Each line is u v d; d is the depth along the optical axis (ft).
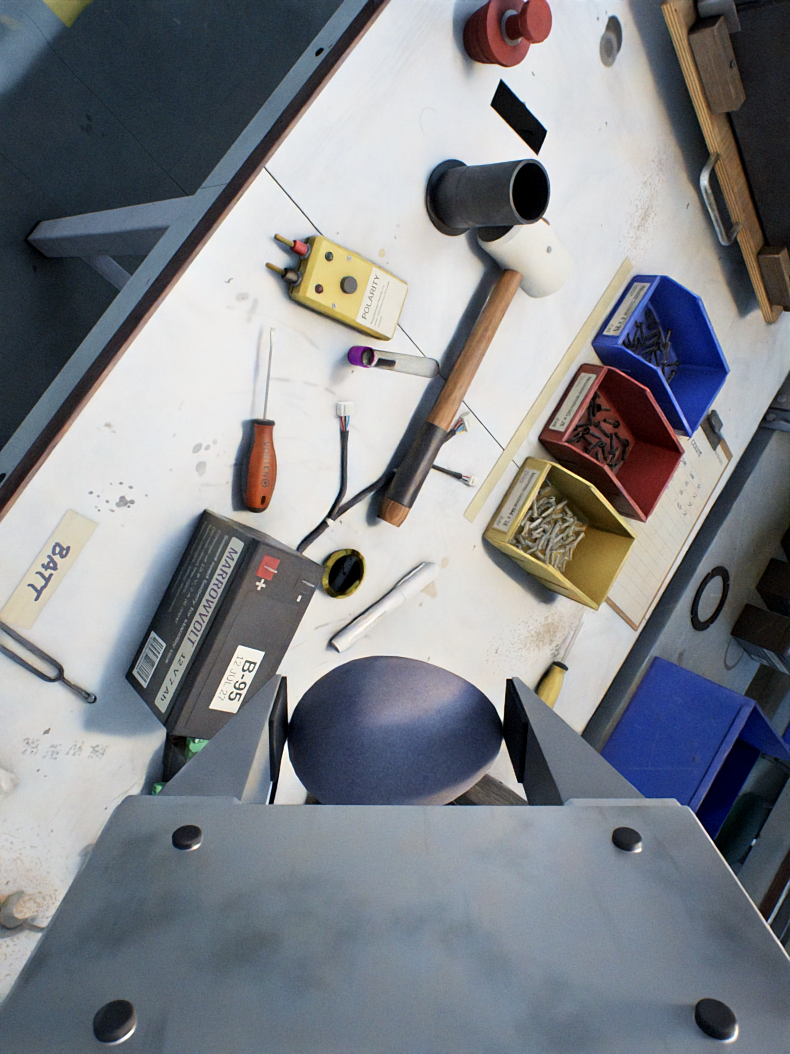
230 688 1.708
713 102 2.370
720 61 2.231
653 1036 0.350
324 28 2.107
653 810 0.525
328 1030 0.349
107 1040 0.338
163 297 1.646
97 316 3.987
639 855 0.477
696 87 2.356
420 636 2.547
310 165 1.779
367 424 2.129
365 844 0.482
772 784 14.641
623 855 0.477
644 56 2.418
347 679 0.818
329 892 0.439
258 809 0.516
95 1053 0.334
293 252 1.819
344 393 2.045
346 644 2.255
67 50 3.529
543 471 2.530
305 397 1.967
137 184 3.916
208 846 0.476
